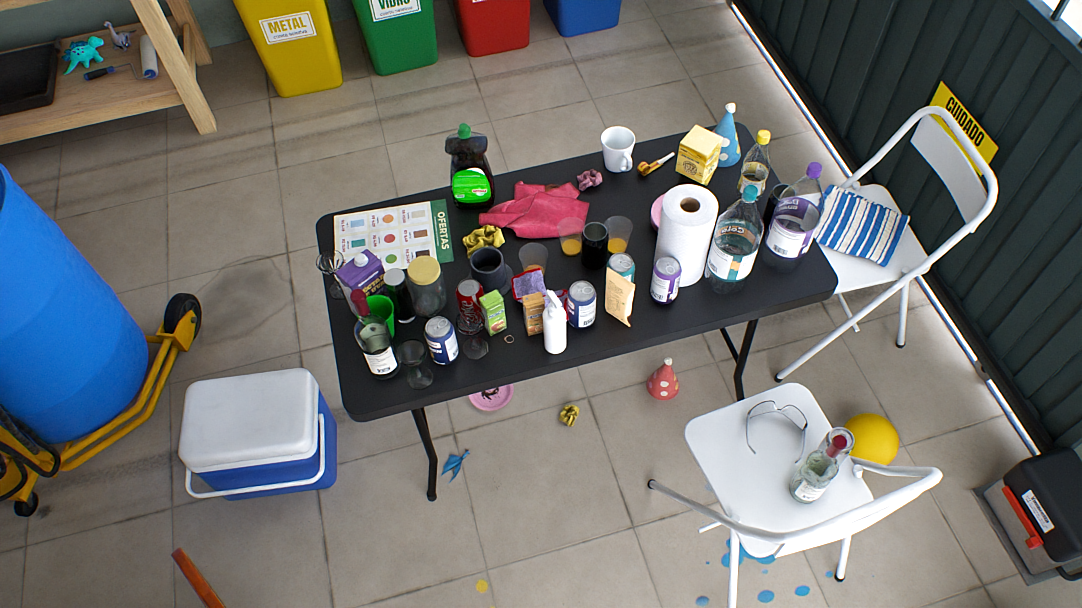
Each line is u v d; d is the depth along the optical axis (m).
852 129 2.958
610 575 2.247
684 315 1.856
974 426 2.463
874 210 2.370
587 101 3.350
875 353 2.622
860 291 2.763
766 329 2.688
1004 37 2.112
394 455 2.475
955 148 2.138
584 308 1.758
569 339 1.830
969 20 2.228
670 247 1.796
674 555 2.273
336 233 2.030
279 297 2.831
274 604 2.230
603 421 2.518
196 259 2.941
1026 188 2.177
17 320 1.992
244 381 2.253
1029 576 2.189
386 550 2.308
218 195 3.119
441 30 3.652
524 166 3.150
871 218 2.354
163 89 3.119
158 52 2.953
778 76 3.396
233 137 3.300
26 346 2.052
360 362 1.814
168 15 3.459
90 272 2.281
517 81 3.435
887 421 2.321
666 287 1.806
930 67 2.425
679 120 3.268
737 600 2.196
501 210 2.013
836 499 1.886
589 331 1.840
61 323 2.120
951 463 2.398
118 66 3.174
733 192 2.065
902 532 2.285
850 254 2.285
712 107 3.306
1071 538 1.998
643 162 2.089
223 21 3.557
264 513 2.382
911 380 2.562
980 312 2.481
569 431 2.502
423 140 3.251
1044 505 2.061
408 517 2.362
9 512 2.405
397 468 2.451
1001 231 2.316
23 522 2.385
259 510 2.388
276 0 3.014
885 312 2.711
